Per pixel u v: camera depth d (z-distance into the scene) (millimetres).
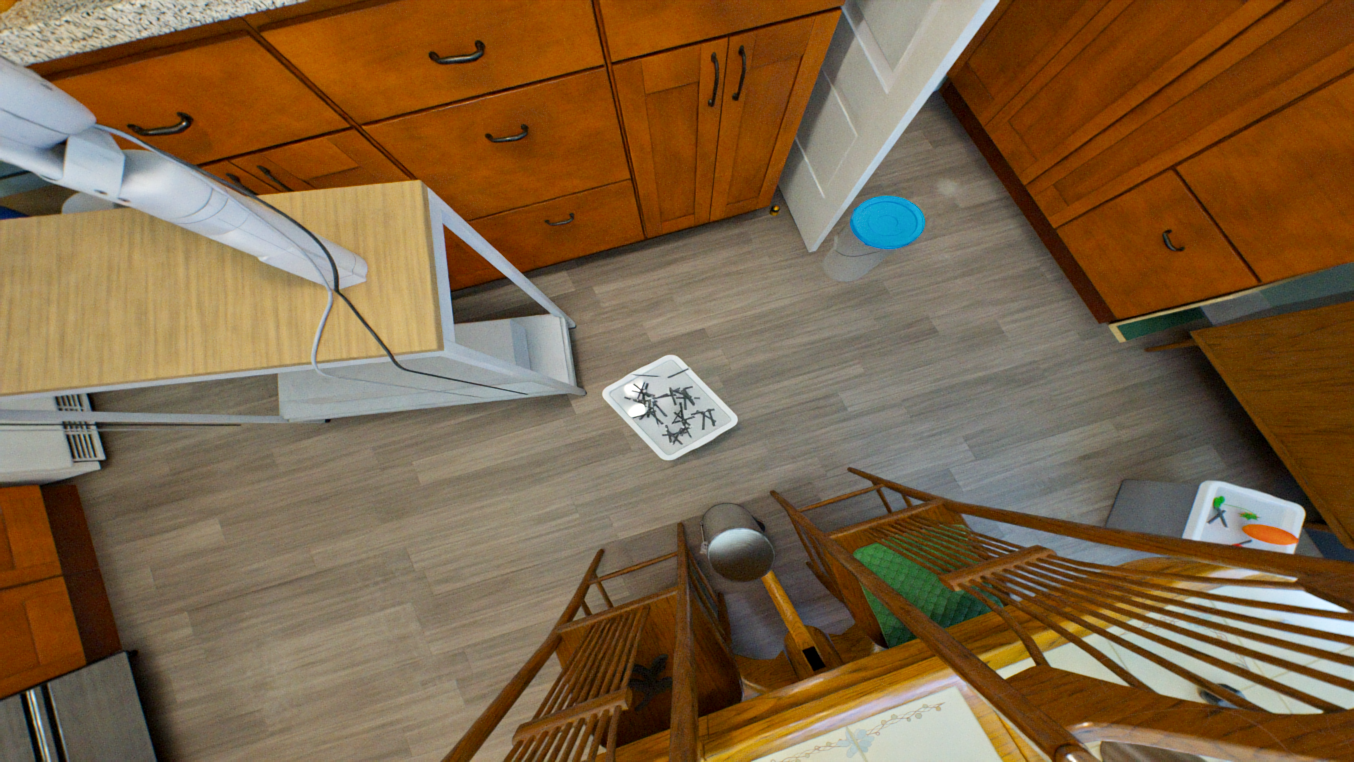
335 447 1247
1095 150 1058
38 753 917
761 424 1262
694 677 475
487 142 719
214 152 598
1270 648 467
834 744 450
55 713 957
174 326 511
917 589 756
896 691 458
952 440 1256
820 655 912
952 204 1377
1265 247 868
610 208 1025
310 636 1166
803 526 886
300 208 536
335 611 1176
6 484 1101
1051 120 1121
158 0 416
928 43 649
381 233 531
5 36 410
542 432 1256
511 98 649
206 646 1161
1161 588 363
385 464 1240
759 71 742
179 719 1132
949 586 493
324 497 1224
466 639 1166
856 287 1331
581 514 1219
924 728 453
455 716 1136
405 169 741
